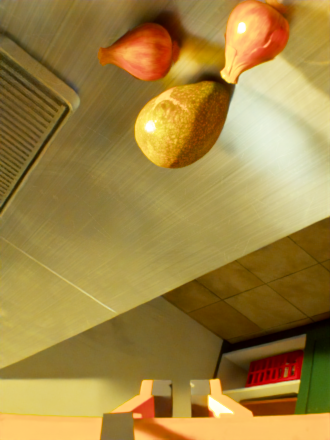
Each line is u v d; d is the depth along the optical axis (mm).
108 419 151
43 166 571
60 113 454
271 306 2233
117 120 469
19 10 405
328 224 1682
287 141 418
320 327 2148
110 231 631
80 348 2114
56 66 442
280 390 2094
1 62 428
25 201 646
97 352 2158
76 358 2080
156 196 540
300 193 461
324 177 435
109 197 573
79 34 406
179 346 2469
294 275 1984
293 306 2168
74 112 482
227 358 2588
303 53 350
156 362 2335
